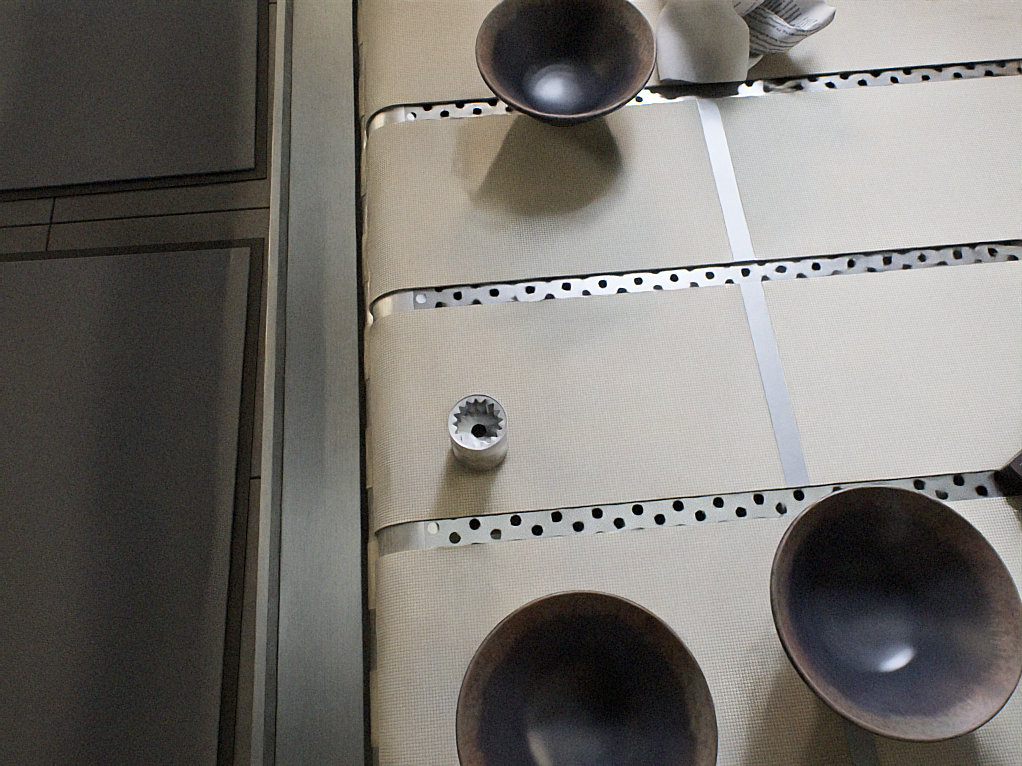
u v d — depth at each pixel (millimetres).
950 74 599
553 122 542
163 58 1850
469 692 379
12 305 1594
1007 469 463
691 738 377
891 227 543
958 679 394
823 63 601
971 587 409
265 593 954
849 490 414
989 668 388
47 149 1747
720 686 428
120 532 1412
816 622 425
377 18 626
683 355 505
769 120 580
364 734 934
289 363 1121
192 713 1295
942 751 415
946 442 482
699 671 380
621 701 412
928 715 381
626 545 458
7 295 1603
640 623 394
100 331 1570
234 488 1444
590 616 401
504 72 556
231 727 1292
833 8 567
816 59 602
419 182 559
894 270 532
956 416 488
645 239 540
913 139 572
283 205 1197
